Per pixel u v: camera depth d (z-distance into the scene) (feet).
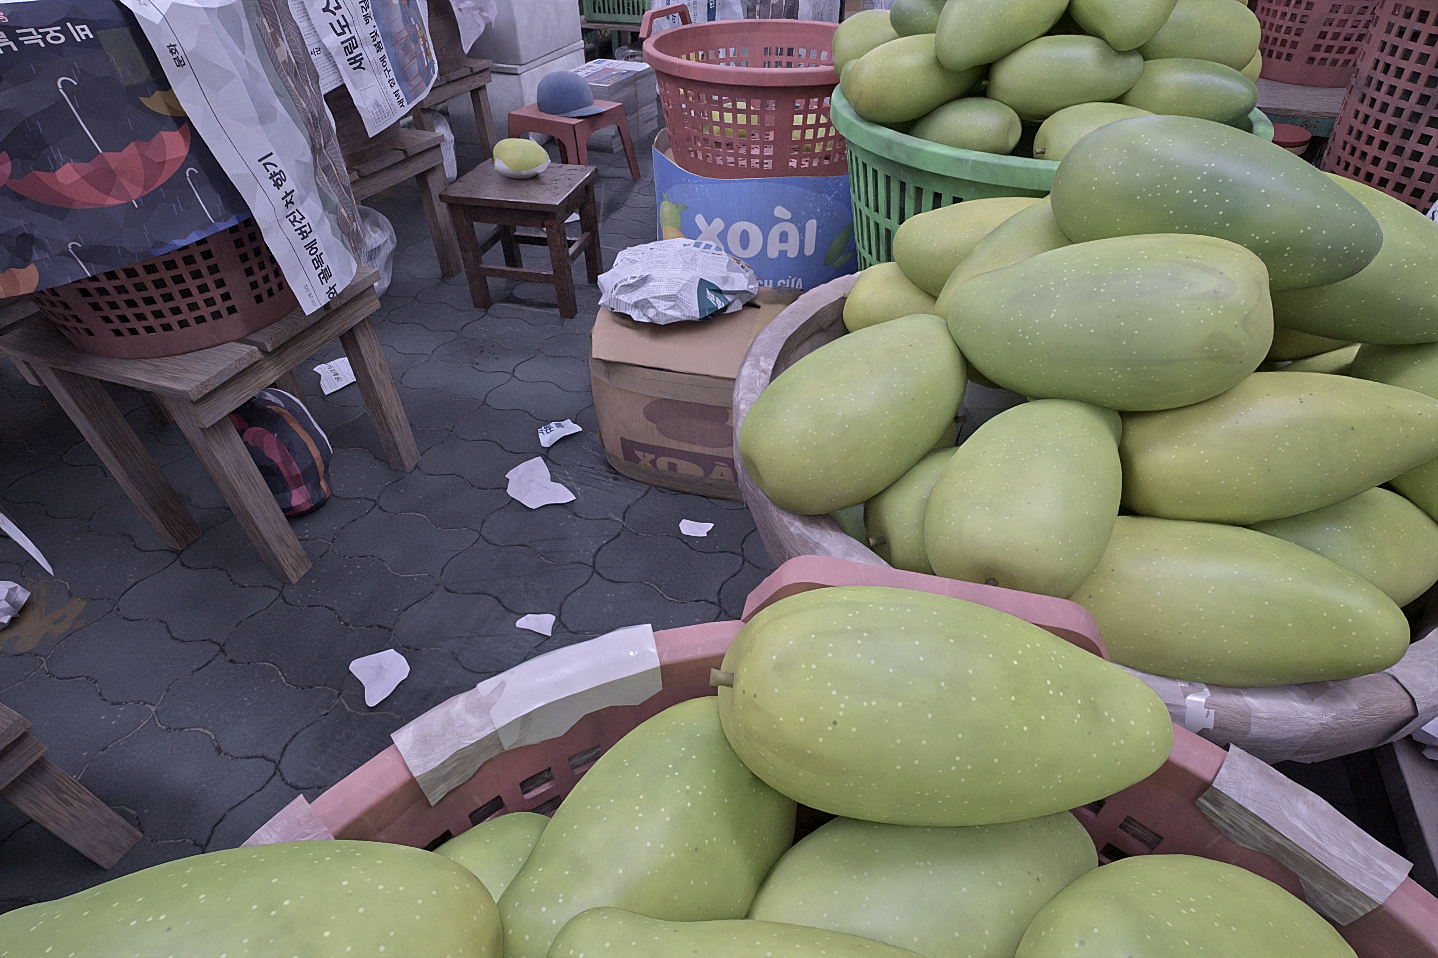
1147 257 1.178
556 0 9.029
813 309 2.117
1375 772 1.716
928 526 1.198
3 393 5.213
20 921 0.645
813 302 2.132
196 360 3.089
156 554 4.013
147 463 3.743
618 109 7.924
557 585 3.827
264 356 3.277
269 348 3.236
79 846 2.635
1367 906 0.825
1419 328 1.345
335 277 3.141
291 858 0.673
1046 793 0.802
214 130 2.548
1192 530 1.201
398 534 4.119
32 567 3.946
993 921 0.821
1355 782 1.775
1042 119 2.381
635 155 8.354
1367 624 1.059
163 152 2.517
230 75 2.536
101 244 2.493
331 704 3.303
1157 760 0.827
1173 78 2.201
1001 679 0.796
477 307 6.117
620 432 4.188
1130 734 0.819
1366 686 1.152
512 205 5.384
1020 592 0.997
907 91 2.333
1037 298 1.245
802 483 1.325
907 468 1.397
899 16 2.503
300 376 5.358
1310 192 1.182
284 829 0.865
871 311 2.033
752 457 1.393
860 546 1.397
